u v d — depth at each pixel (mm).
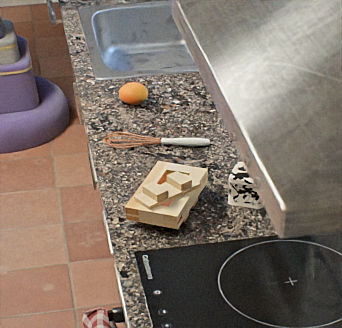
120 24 2764
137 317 1556
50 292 2732
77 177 3271
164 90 2266
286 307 1559
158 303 1578
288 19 1001
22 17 4538
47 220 3049
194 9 1154
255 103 927
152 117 2150
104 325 1725
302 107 875
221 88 984
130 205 1733
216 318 1541
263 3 1058
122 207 1837
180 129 2098
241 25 1054
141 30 2795
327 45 921
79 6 2747
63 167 3331
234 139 940
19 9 4627
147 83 2301
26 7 4648
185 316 1547
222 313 1551
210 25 1099
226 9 1103
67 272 2811
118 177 1932
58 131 3509
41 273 2811
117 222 1793
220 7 1115
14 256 2887
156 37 2822
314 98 873
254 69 972
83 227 3010
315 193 793
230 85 979
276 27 1004
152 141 2014
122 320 1659
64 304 2684
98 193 3179
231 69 1001
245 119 919
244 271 1645
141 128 2107
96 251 2897
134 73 2344
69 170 3312
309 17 978
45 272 2814
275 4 1040
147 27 2790
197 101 2212
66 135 3529
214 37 1073
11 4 4665
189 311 1558
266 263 1663
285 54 956
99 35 2746
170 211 1713
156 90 2267
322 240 1717
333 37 924
